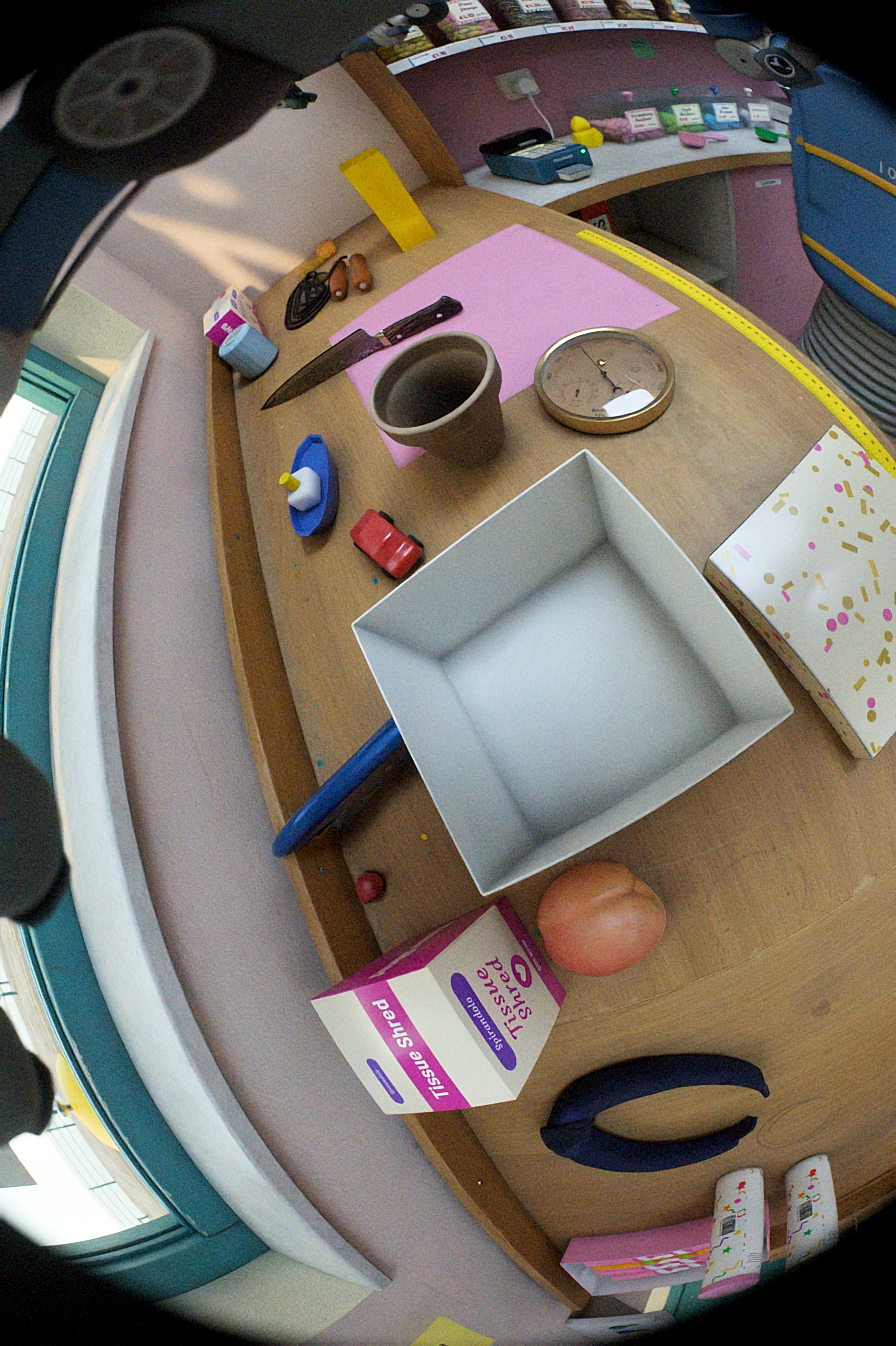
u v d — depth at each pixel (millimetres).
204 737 350
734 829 240
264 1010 242
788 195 371
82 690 273
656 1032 222
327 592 437
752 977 203
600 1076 213
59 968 203
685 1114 181
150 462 438
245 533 497
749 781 242
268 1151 143
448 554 244
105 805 229
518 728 323
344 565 434
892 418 467
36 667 327
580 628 316
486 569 276
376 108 395
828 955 178
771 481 264
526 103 412
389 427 311
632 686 291
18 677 303
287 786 360
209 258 623
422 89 358
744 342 282
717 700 262
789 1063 157
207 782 328
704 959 225
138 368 460
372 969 241
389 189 423
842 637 203
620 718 291
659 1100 197
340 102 359
